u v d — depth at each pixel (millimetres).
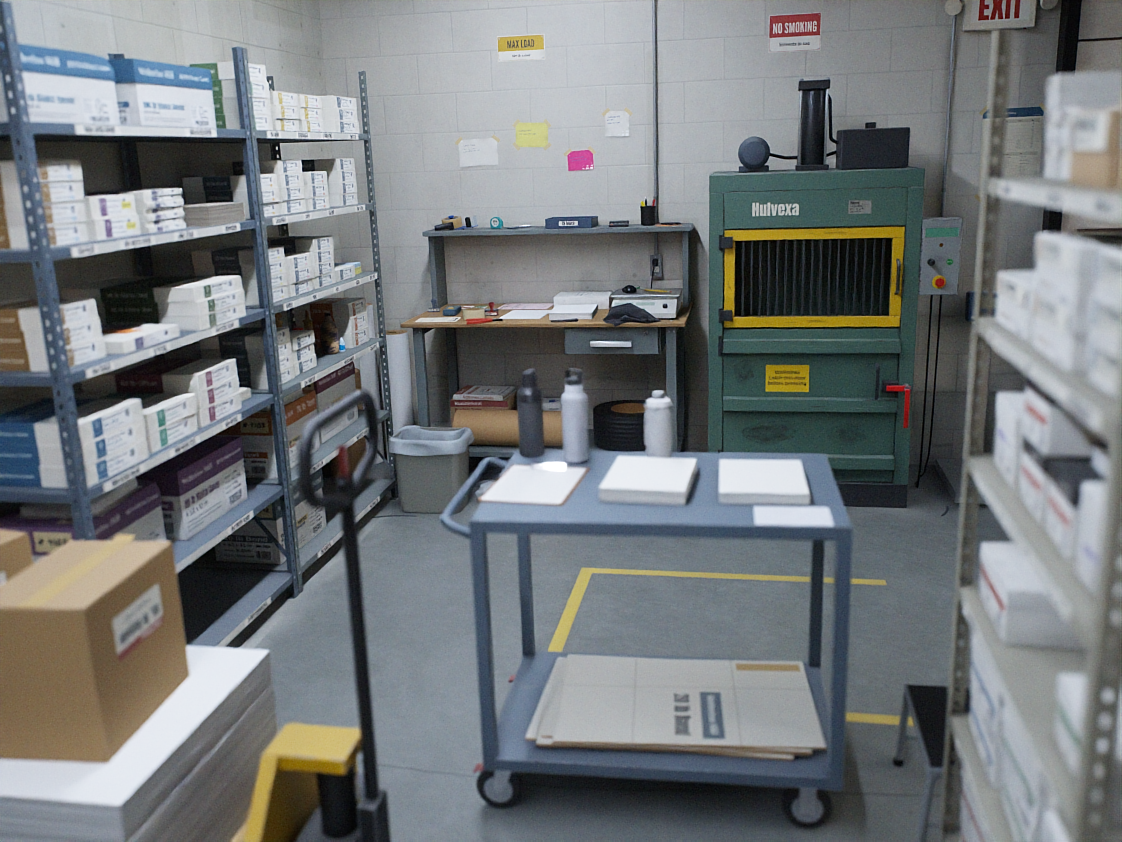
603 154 5487
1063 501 1686
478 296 5809
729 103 5307
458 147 5619
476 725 3188
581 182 5545
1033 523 1820
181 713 2394
